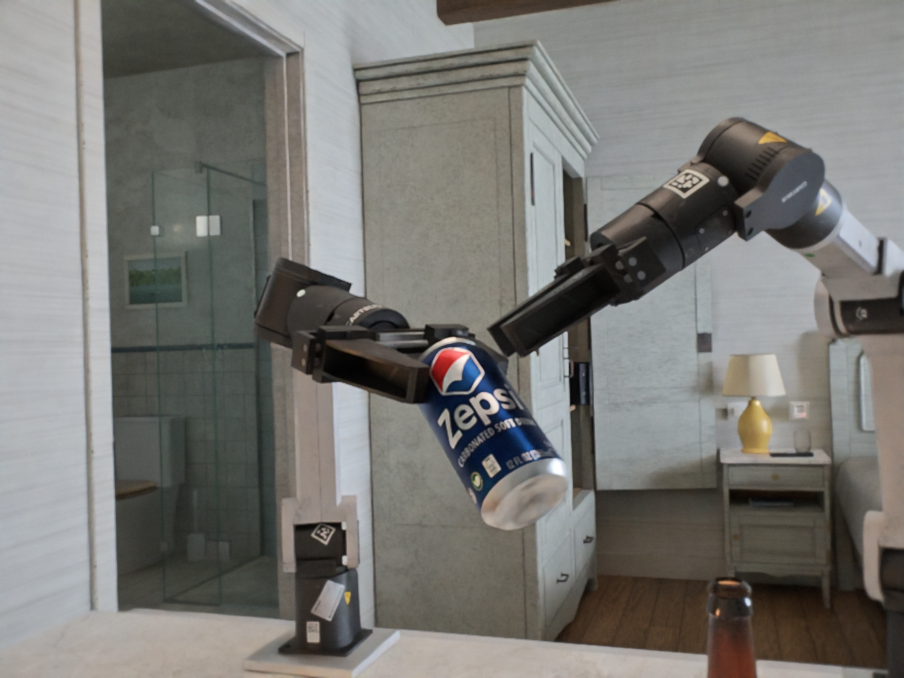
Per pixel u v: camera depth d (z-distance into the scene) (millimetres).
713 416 3896
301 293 687
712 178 586
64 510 1605
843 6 3911
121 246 5097
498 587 2838
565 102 3307
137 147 5061
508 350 605
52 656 1084
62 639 1148
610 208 3932
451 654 1046
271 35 2437
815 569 3631
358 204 2955
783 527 3670
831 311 784
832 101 3926
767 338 4013
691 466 3904
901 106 3841
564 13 4296
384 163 2952
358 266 2938
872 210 3877
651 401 3913
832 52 3926
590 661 1009
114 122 5109
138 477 4834
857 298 762
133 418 4831
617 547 4224
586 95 4264
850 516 3650
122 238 5094
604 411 3926
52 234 1598
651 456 3915
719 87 4074
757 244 4025
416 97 2917
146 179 5043
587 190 3936
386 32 3260
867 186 3883
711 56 4085
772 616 3539
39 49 1583
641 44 4183
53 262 1599
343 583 1043
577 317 557
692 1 4110
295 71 2580
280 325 706
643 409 3918
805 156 577
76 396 1644
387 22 3273
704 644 3242
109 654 1084
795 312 3976
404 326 651
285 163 2577
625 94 4206
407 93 2917
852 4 3900
